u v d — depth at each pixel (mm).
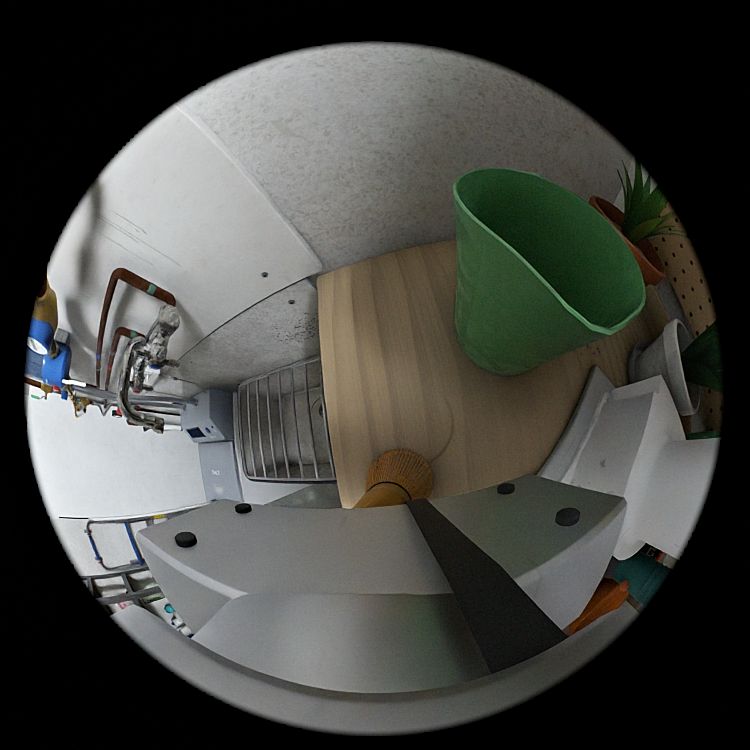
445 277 192
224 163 59
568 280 93
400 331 195
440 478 162
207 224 113
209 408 515
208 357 390
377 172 123
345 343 209
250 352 428
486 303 85
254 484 612
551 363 148
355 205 164
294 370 580
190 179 53
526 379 154
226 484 558
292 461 727
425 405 177
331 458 448
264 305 287
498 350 108
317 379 677
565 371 142
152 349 134
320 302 230
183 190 59
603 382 117
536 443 142
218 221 117
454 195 55
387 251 243
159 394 509
